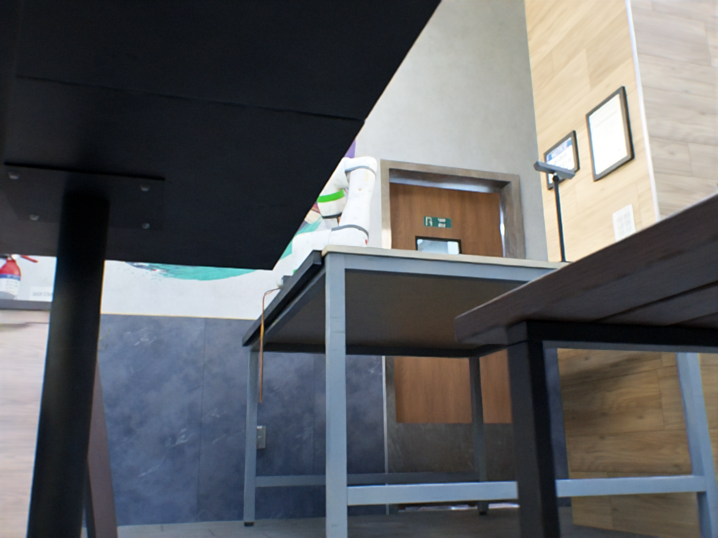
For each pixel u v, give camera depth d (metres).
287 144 0.964
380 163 4.294
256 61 0.761
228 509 3.504
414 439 4.053
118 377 3.513
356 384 3.877
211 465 3.535
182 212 1.218
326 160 1.017
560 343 0.663
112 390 3.488
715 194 0.418
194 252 1.451
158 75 0.782
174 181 1.083
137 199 1.141
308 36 0.719
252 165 1.030
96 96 0.829
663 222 0.459
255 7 0.671
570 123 3.216
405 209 4.442
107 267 3.651
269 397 3.714
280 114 0.880
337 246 1.966
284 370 3.776
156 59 0.751
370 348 3.596
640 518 2.595
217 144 0.960
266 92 0.824
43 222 1.255
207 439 3.562
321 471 3.692
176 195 1.140
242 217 1.248
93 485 1.695
